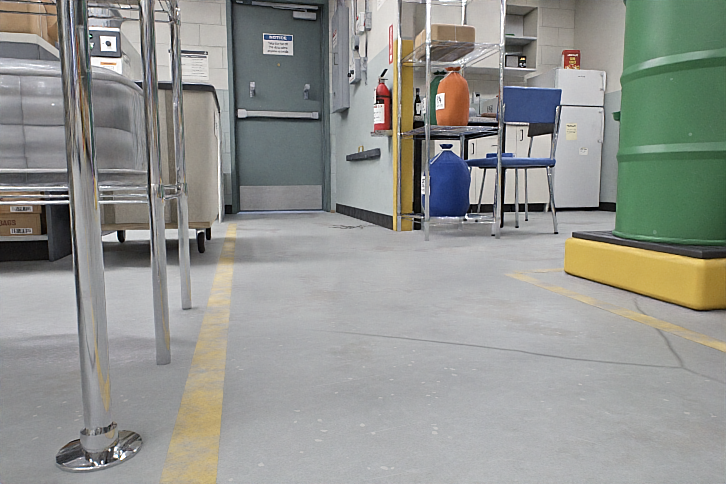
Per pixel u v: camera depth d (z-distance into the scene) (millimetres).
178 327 1182
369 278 1765
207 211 2306
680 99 1414
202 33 5035
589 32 5689
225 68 5117
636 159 1533
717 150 1371
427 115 2778
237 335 1119
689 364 933
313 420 720
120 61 3727
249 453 634
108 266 2036
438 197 3001
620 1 5218
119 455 618
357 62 4208
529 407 759
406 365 933
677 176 1434
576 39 5910
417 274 1837
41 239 2146
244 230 3503
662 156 1455
